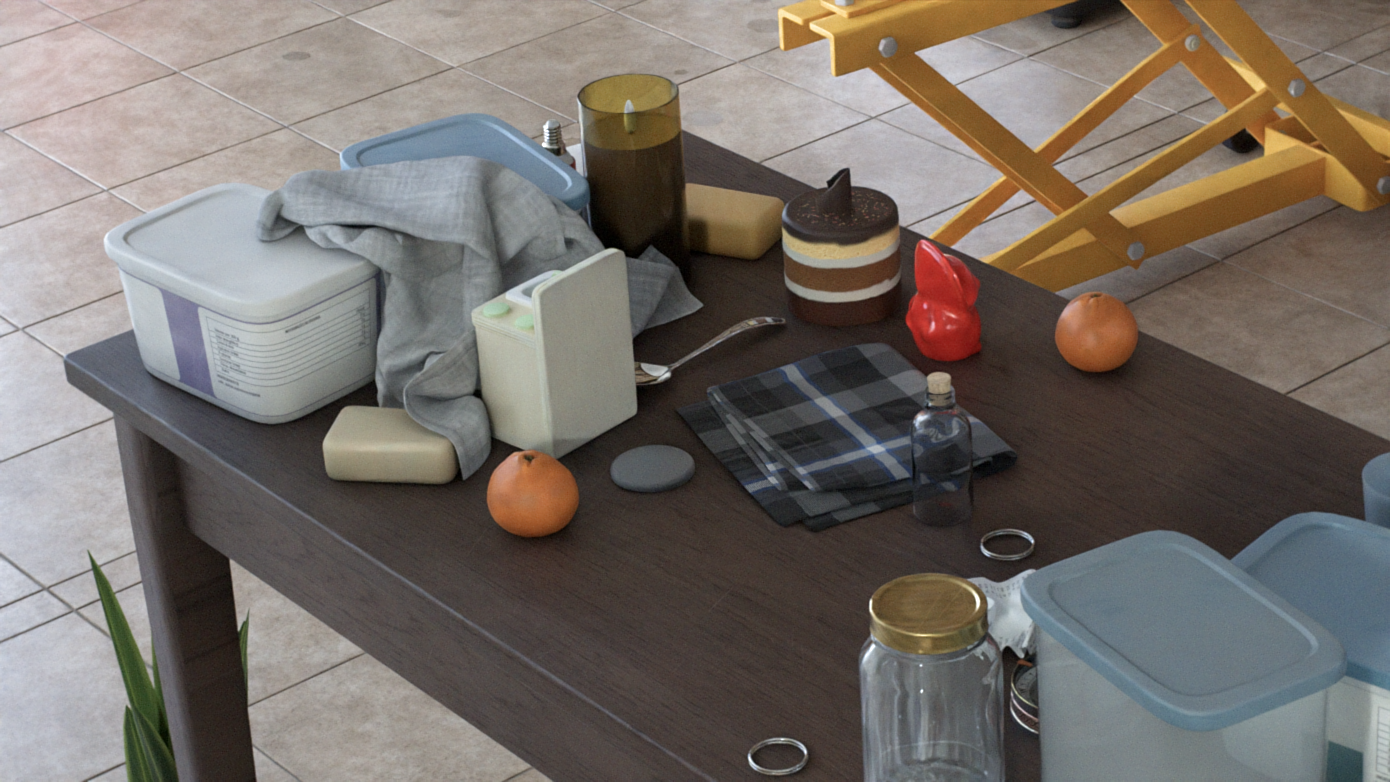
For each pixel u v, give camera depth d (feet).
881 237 7.927
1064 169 14.854
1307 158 14.110
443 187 7.816
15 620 12.011
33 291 14.408
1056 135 13.661
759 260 8.353
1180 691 5.437
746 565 7.062
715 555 7.106
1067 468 7.339
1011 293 8.105
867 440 7.448
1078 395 7.630
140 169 15.486
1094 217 13.291
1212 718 5.372
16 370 13.755
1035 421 7.535
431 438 7.422
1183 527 7.087
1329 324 13.391
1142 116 15.306
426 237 7.710
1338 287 13.675
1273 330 13.375
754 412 7.595
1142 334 7.875
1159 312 13.575
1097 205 13.272
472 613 6.960
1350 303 13.543
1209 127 13.373
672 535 7.190
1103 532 7.090
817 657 6.730
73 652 11.794
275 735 11.249
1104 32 16.219
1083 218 13.267
